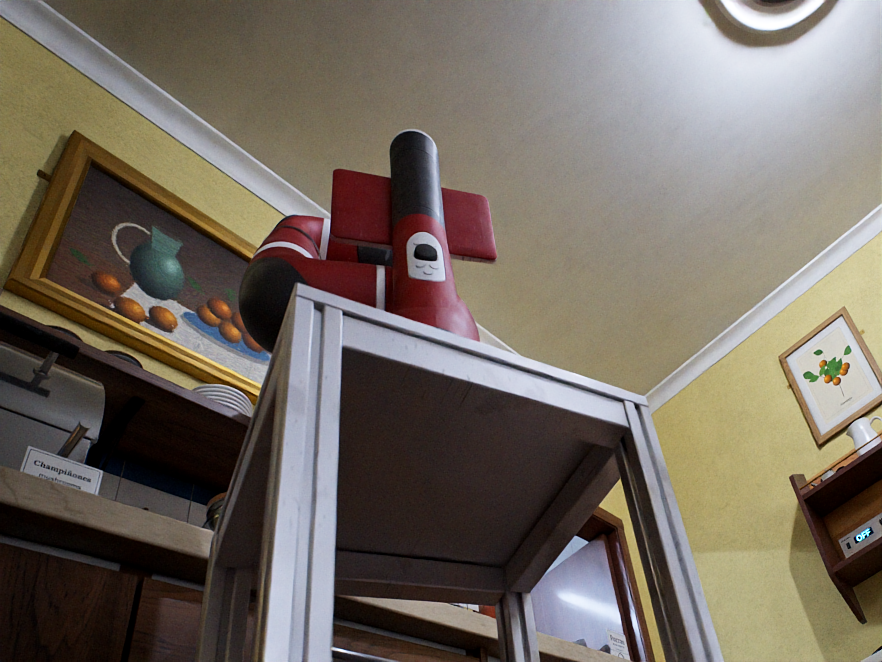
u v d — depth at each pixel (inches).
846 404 123.29
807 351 132.27
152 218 76.11
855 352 125.89
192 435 61.23
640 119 104.80
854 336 126.69
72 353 40.17
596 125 103.42
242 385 74.18
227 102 86.93
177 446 61.61
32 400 38.24
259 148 91.87
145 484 61.23
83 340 63.07
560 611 134.37
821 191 124.91
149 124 83.01
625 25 94.43
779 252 132.46
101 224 70.24
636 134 106.35
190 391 59.01
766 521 124.90
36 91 71.76
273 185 95.02
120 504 31.61
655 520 27.53
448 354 25.60
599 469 31.76
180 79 83.70
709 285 133.21
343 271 37.49
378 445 28.56
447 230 43.05
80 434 34.94
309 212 99.14
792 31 101.98
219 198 87.01
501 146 101.41
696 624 25.82
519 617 36.91
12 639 26.88
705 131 109.46
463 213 44.73
